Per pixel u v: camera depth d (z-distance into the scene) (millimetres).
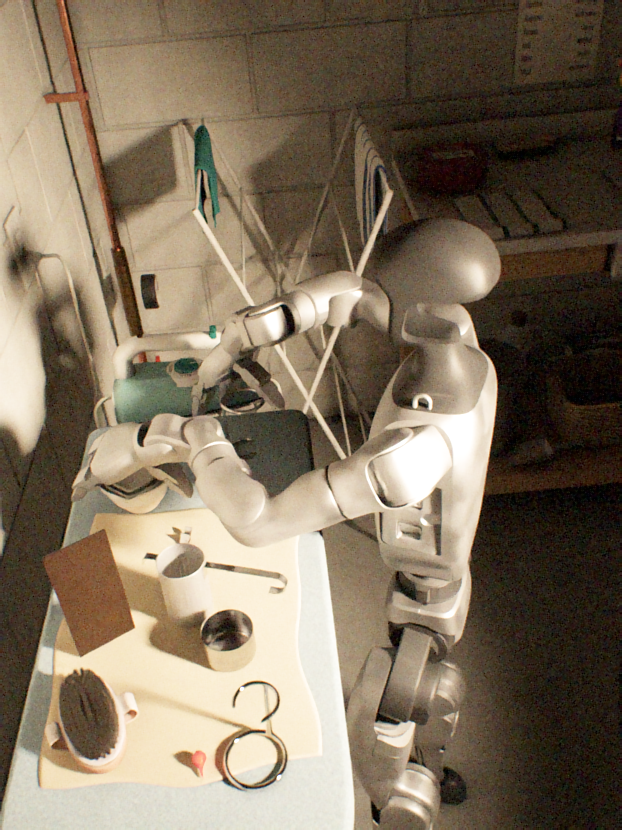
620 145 2216
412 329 995
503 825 1709
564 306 2653
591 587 2184
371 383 2779
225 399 1358
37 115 1720
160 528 1194
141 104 2203
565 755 1820
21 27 1666
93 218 2143
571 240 1857
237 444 1339
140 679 992
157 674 996
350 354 2705
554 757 1818
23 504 1389
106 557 969
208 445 1034
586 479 2346
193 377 1402
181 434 1063
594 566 2240
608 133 2312
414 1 2101
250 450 1324
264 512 958
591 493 2465
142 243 2431
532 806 1736
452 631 1195
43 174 1718
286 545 1149
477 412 973
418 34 2146
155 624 1056
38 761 917
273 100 2218
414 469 909
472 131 2282
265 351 2677
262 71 2174
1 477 1298
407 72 2203
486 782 1784
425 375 978
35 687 995
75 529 1207
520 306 2641
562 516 2397
